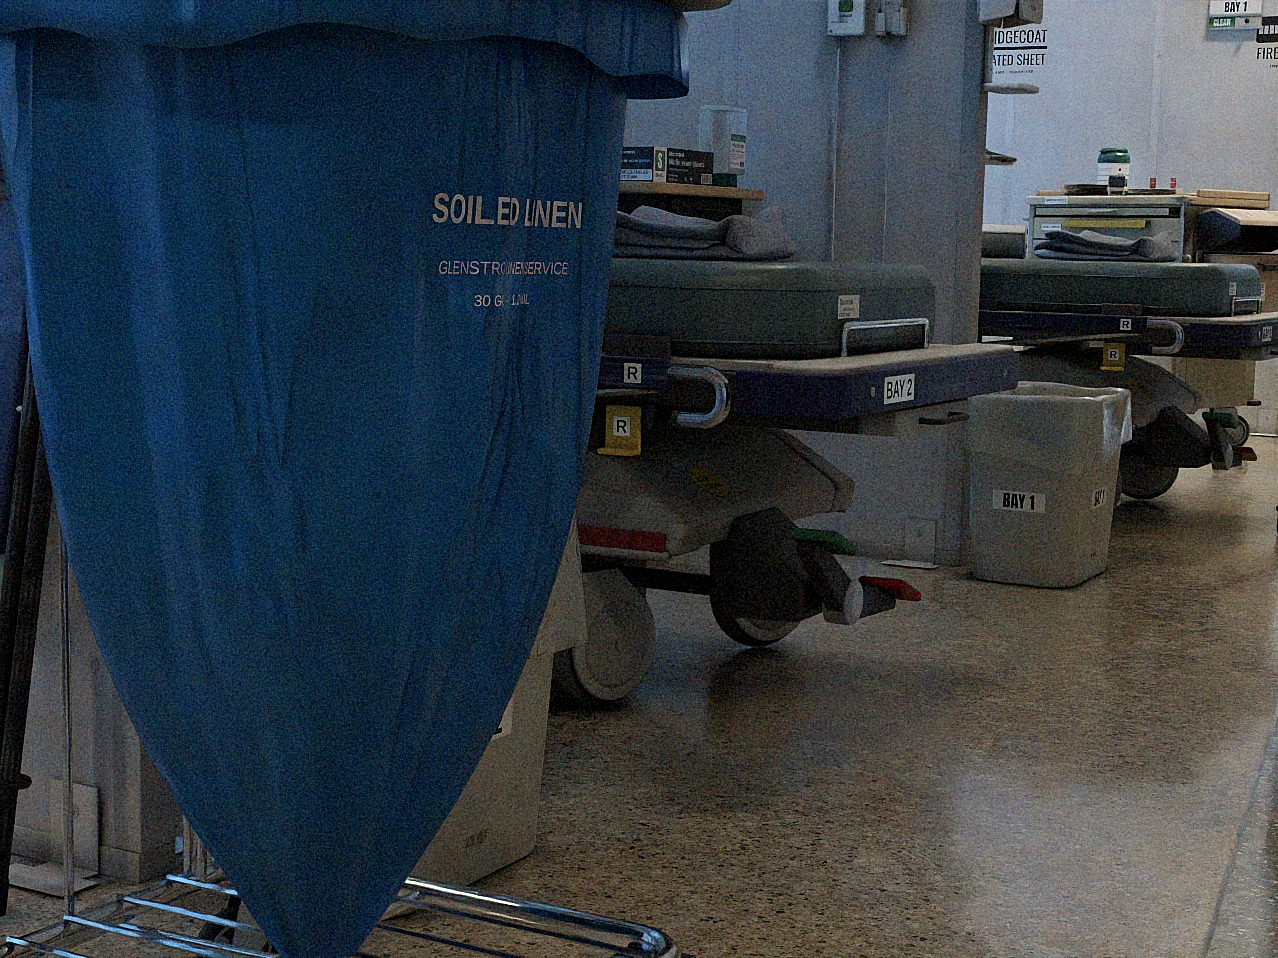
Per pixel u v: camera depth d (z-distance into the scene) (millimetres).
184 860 1718
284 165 1231
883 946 1913
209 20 1194
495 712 1494
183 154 1267
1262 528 4896
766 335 2616
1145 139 7582
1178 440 4923
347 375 1257
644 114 4476
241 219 1257
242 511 1296
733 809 2364
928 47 4129
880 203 4217
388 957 1854
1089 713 2896
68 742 1609
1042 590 3933
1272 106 7340
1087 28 7650
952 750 2665
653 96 1531
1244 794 2480
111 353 1329
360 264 1244
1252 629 3573
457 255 1309
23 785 1926
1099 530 4088
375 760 1373
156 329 1305
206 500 1306
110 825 2063
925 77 4139
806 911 2008
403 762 1408
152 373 1313
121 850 2056
